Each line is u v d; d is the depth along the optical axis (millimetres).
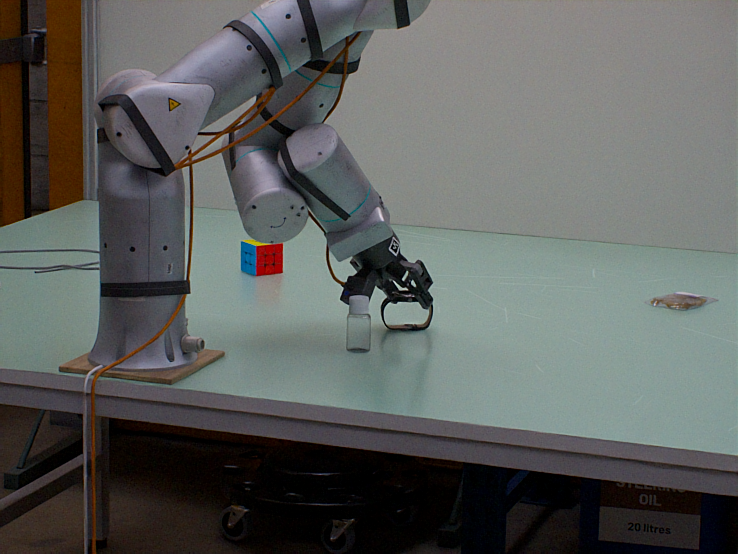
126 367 3091
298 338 3339
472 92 4167
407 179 4250
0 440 5402
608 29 4046
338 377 3112
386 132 4247
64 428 5515
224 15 4323
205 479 5113
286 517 4847
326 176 3161
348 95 4261
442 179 4224
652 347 3317
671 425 2894
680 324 3471
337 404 2970
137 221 3061
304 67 3170
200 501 4950
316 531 4756
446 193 4226
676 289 3727
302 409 2975
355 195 3202
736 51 3968
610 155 4092
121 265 3080
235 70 2994
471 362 3209
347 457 4755
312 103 3198
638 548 4540
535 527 4807
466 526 4451
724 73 3984
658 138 4052
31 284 3686
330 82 3184
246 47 2996
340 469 4667
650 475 2821
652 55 4026
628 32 4033
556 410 2958
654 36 4017
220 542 4675
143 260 3074
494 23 4124
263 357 3219
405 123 4229
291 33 3003
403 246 4061
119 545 4646
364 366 3176
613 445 2821
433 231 4211
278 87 3038
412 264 3306
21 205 5410
